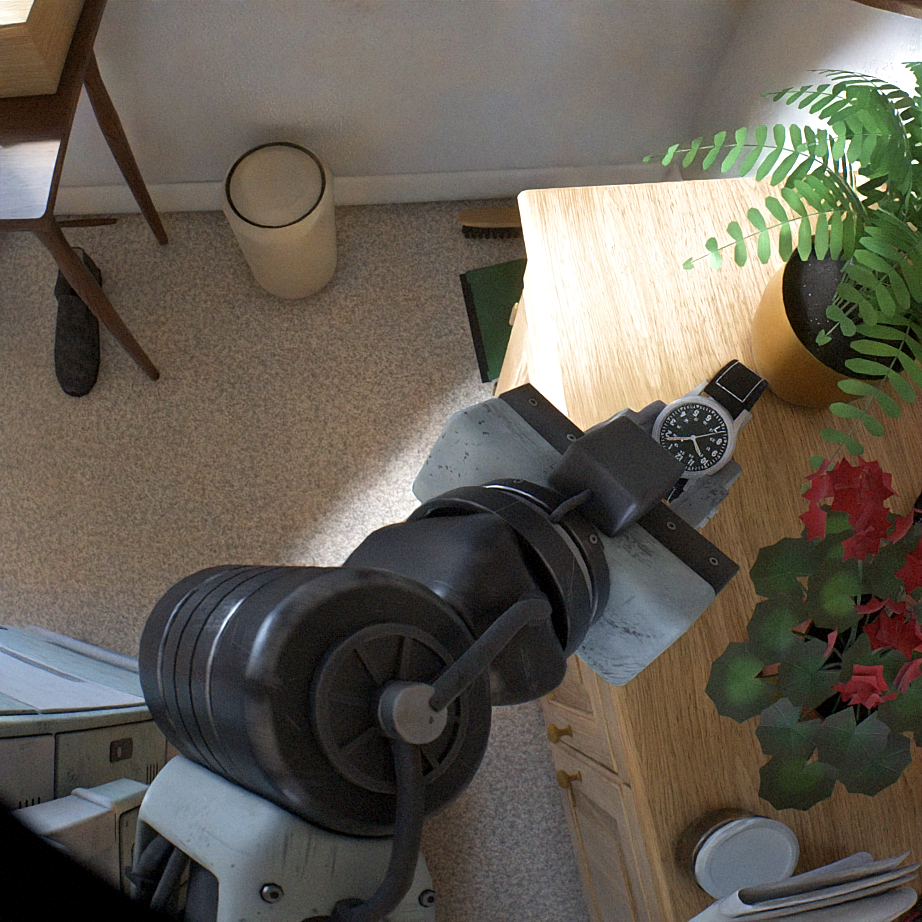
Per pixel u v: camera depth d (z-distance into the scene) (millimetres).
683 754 493
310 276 1399
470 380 1426
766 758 495
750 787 476
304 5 1164
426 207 1636
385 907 99
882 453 692
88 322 1265
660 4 1312
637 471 243
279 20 1177
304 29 1205
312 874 101
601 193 824
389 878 106
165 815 111
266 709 117
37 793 291
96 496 1121
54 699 414
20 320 1277
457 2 1226
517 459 253
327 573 150
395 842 113
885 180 553
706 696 529
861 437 700
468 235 1598
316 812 110
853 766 366
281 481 1234
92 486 1130
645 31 1361
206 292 1420
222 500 1186
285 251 1283
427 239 1591
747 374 340
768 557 481
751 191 861
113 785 358
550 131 1547
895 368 632
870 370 463
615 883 610
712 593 231
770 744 385
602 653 226
